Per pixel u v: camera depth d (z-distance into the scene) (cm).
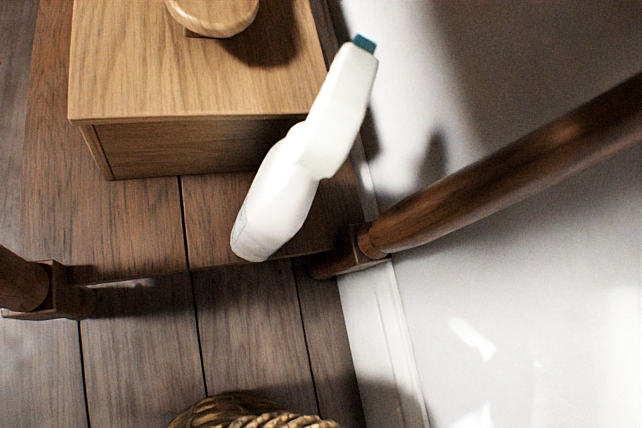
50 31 41.1
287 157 24.9
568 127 18.6
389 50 45.2
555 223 27.0
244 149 38.5
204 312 52.9
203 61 31.3
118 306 49.2
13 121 51.2
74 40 27.8
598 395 24.0
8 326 43.4
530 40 27.3
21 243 33.6
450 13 34.9
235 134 35.0
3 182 48.3
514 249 30.7
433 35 37.6
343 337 58.8
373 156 51.0
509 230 31.1
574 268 25.7
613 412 22.9
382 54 46.7
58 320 45.9
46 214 35.2
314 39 36.4
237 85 31.7
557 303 27.1
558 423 27.1
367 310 52.2
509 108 29.9
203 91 30.4
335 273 47.5
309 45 35.9
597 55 22.6
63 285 32.7
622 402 22.3
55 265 31.1
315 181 27.0
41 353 43.9
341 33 56.6
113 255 36.4
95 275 35.2
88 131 28.7
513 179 22.2
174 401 47.8
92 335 46.9
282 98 32.8
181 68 30.3
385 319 48.5
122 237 37.3
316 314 58.5
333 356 57.3
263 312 55.8
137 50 29.5
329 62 58.4
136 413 45.7
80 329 47.1
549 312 27.8
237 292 55.4
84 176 37.7
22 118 51.8
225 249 40.6
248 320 54.6
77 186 37.2
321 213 46.0
